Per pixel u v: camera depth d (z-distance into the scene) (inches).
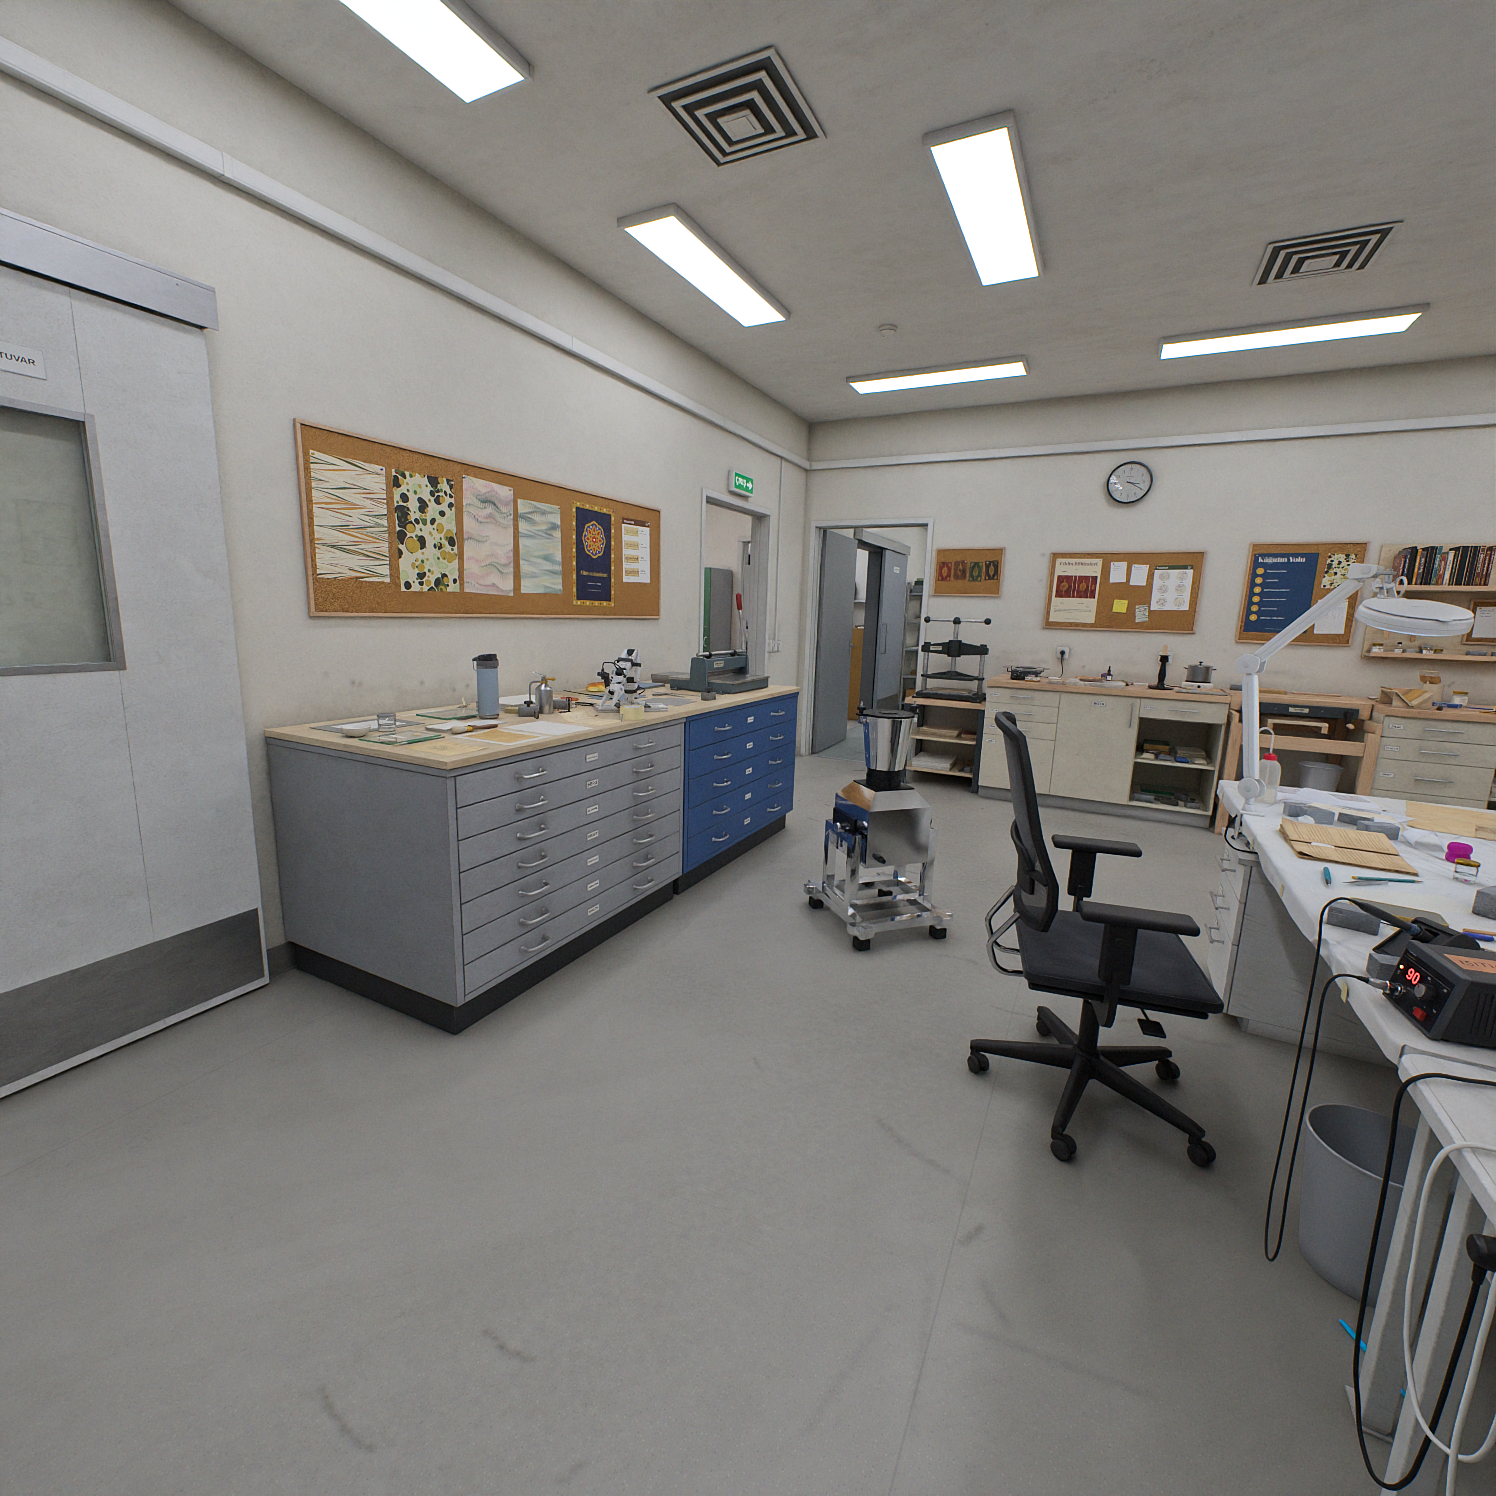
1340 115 90.47
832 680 278.29
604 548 154.46
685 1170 67.84
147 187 78.78
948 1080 82.17
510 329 125.79
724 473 197.58
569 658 149.08
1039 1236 61.77
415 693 116.64
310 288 95.19
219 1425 45.86
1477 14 75.08
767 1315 54.11
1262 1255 60.57
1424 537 177.19
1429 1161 43.75
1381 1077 85.15
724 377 191.97
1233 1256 60.39
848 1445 45.82
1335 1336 53.83
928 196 110.65
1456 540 174.59
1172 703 184.58
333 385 99.31
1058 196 109.61
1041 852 68.74
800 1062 84.63
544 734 97.97
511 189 112.18
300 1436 45.40
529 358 130.40
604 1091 78.53
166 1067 80.29
